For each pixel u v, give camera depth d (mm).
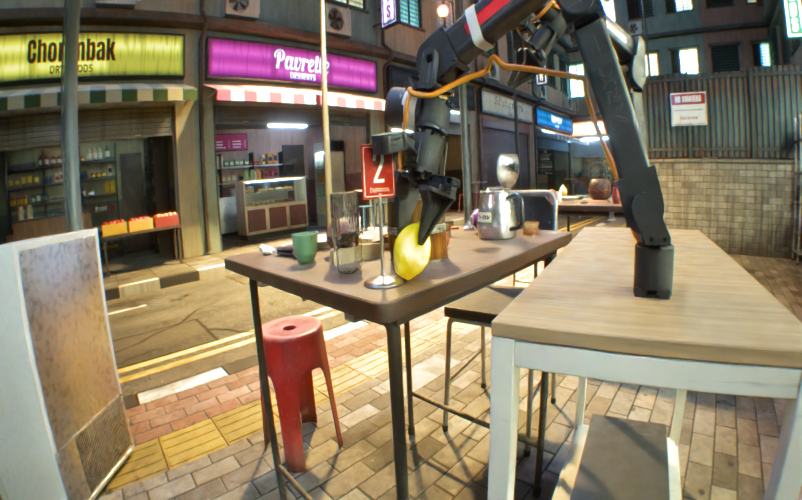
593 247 853
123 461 1299
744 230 4022
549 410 1678
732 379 296
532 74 848
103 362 1267
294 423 1385
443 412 1628
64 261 1072
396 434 651
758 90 3699
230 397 1962
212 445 1528
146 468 1323
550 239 982
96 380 1205
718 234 4314
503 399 456
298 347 1389
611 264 674
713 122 4256
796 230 3458
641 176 451
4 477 879
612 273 611
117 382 1350
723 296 426
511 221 1031
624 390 1722
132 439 1499
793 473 252
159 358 2437
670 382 337
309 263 882
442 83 627
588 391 1780
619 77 453
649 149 5020
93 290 1243
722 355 301
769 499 276
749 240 3978
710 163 4295
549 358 418
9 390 856
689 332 343
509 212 1028
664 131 4822
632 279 562
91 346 1199
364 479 1360
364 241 1049
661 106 4798
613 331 380
